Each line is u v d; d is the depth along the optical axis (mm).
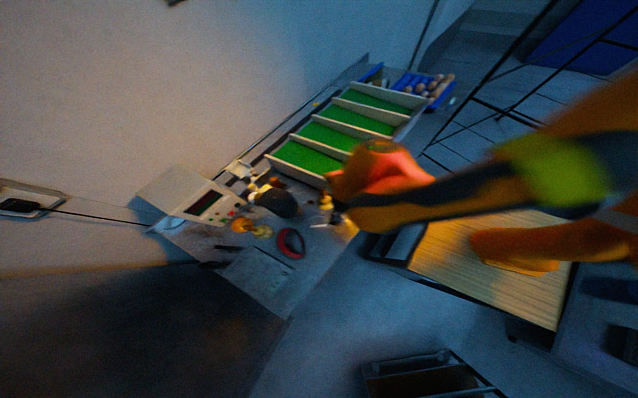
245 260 611
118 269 665
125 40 386
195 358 482
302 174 647
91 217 545
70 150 425
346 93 818
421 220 197
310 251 623
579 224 332
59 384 312
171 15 413
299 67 793
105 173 504
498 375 1005
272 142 762
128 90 436
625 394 643
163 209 472
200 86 547
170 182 510
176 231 701
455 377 903
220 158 776
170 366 431
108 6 345
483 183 138
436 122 827
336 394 1029
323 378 1064
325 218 670
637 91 96
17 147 367
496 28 2198
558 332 916
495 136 1708
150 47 419
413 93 893
